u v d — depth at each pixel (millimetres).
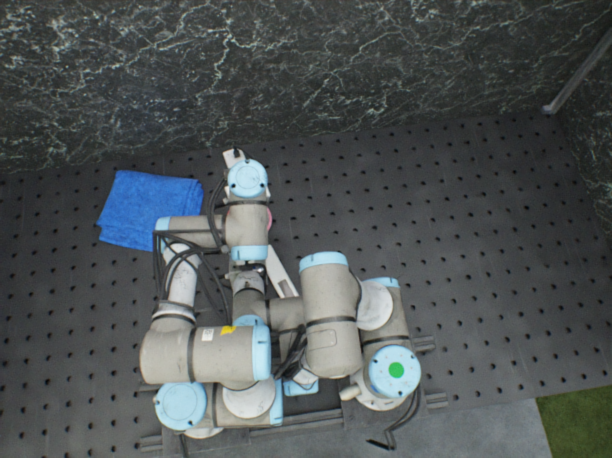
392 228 1189
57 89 983
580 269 1149
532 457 1668
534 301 1119
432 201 1217
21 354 1072
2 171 1232
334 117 1224
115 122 1114
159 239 736
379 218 1199
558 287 1132
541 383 1061
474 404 1033
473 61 1092
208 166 1255
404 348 843
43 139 1133
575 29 1036
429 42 1013
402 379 822
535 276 1142
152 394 1040
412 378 823
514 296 1124
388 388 817
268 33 926
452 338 1087
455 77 1139
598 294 1126
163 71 981
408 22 951
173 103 1081
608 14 1005
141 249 1164
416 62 1068
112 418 1021
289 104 1146
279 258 1159
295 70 1037
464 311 1110
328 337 655
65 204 1213
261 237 770
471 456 1670
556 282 1137
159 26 871
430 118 1291
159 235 742
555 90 1248
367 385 908
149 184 1198
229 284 1135
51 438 1006
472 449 1679
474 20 970
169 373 625
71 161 1236
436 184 1236
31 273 1148
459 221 1196
